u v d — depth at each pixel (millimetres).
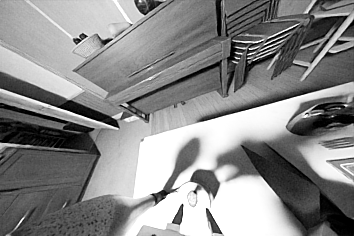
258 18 873
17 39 923
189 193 201
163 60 944
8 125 2040
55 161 1159
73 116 1457
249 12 820
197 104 1426
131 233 238
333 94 243
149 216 245
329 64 974
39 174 1021
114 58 879
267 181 193
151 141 407
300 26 680
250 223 174
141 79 952
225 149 268
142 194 286
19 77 1200
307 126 183
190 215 180
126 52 847
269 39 721
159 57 915
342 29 649
